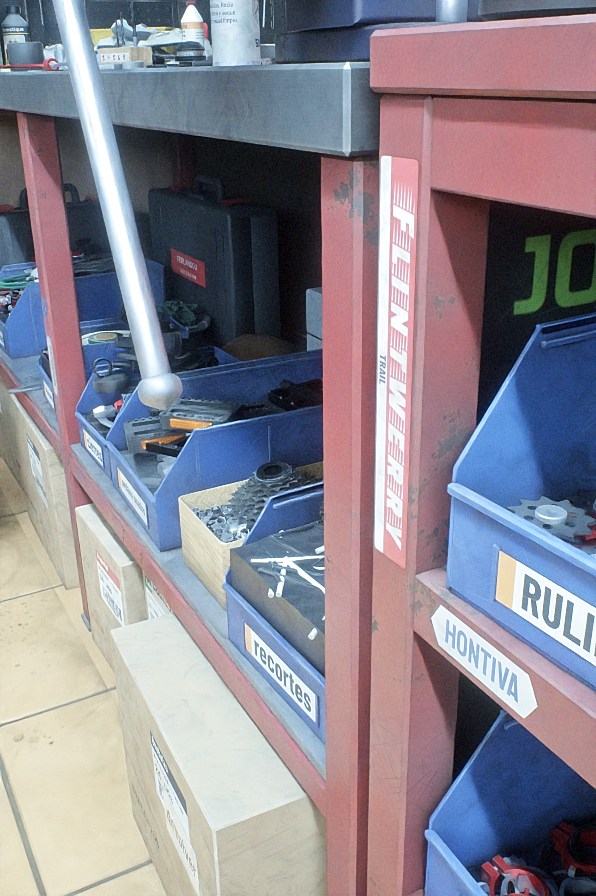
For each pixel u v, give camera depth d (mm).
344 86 471
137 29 1817
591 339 504
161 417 1120
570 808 678
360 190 504
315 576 807
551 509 482
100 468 1300
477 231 467
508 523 448
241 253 1708
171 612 1138
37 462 1633
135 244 490
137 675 945
